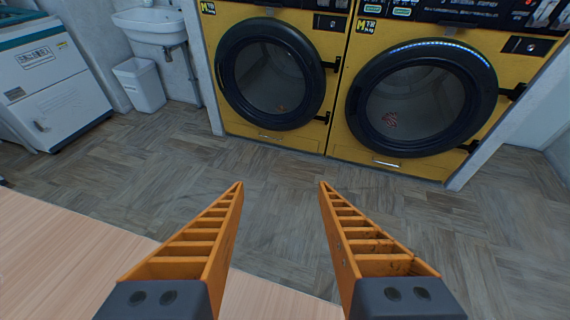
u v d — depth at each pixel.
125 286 0.072
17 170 1.586
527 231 1.358
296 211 1.414
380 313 0.065
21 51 1.371
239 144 1.834
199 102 2.140
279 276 1.148
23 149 1.732
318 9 1.077
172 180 1.559
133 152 1.740
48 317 0.372
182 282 0.073
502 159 1.790
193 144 1.820
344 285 0.088
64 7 1.503
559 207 1.485
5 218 0.492
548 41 0.925
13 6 1.628
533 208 1.475
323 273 1.163
